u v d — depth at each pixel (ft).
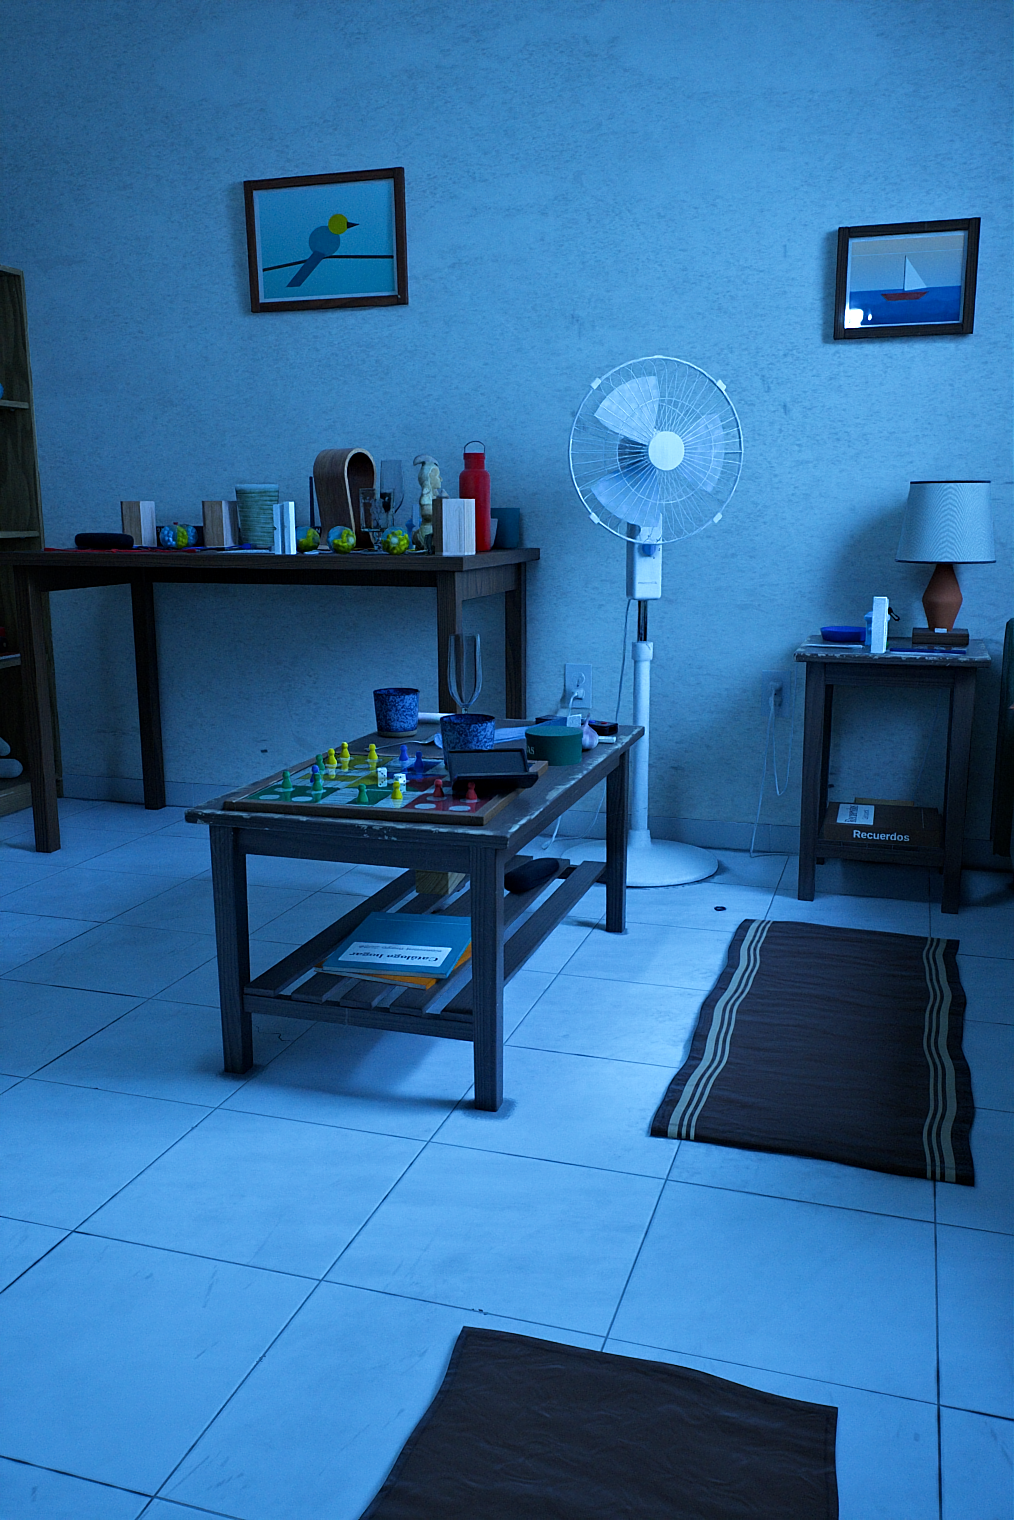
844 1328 4.377
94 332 11.384
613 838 8.304
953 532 8.845
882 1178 5.345
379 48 10.120
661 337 9.871
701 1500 3.600
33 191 11.304
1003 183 8.952
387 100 10.179
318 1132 5.755
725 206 9.546
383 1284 4.632
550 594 10.540
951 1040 6.628
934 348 9.289
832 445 9.634
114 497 11.643
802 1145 5.555
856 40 9.066
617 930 8.423
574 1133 5.736
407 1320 4.428
